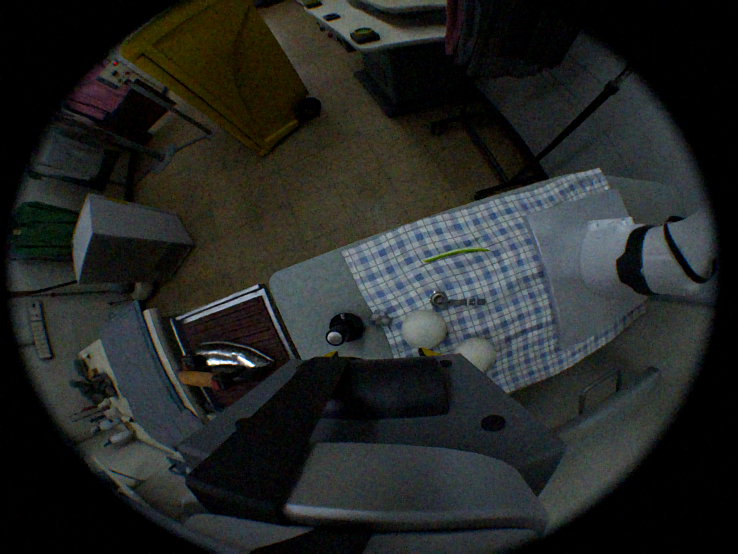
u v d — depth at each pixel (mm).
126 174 1675
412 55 761
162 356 519
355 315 388
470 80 731
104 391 568
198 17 263
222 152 1505
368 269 391
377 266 389
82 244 722
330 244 1340
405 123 1265
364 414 53
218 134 1526
